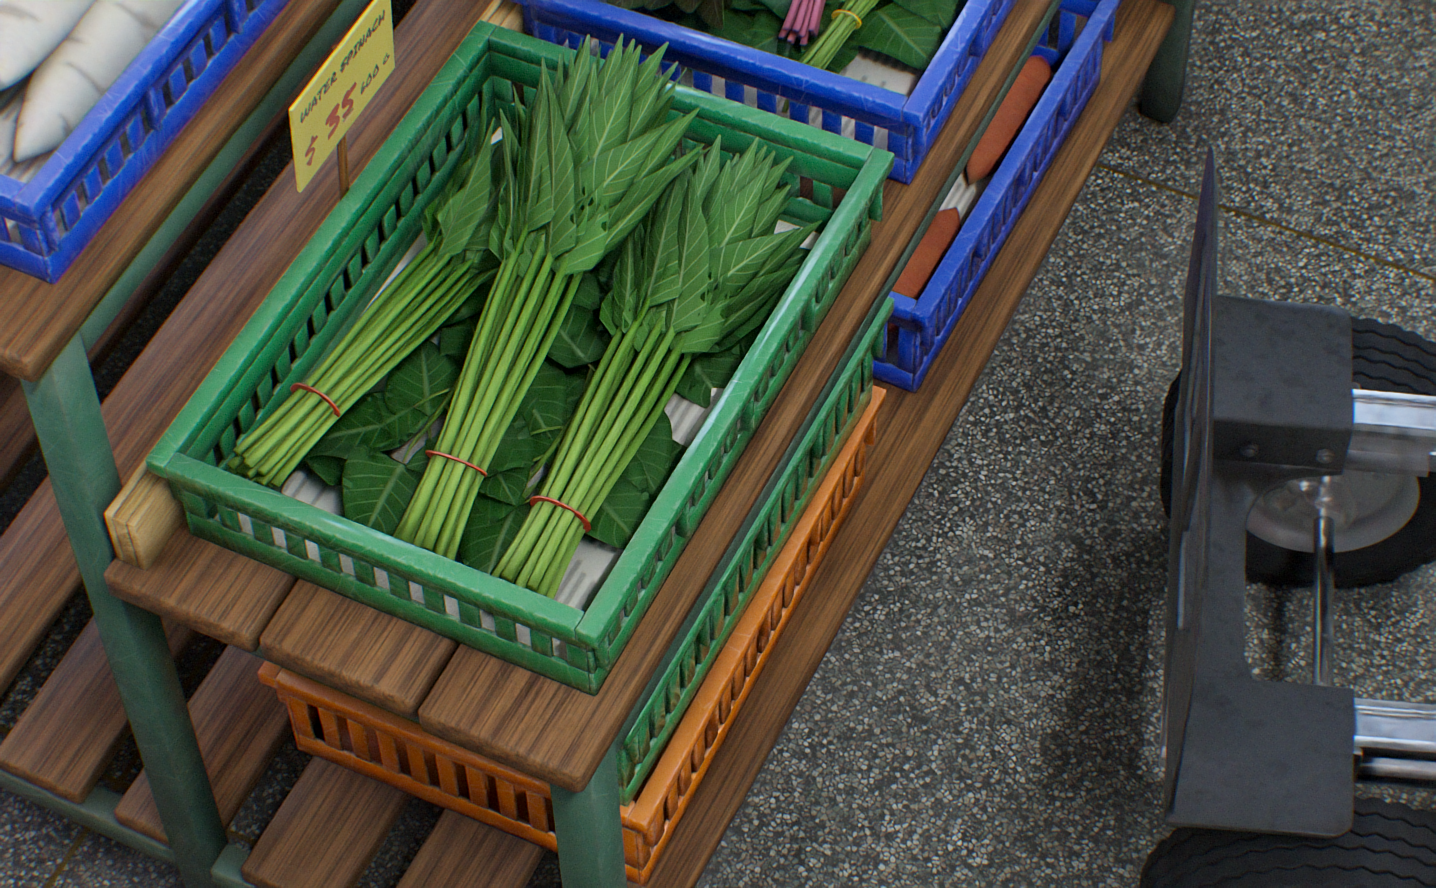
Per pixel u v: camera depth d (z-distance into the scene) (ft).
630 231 5.653
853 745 7.227
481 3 8.227
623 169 5.572
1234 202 8.349
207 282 7.584
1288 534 7.333
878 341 6.657
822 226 6.064
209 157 5.397
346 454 5.618
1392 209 8.328
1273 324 6.838
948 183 6.322
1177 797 6.035
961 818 7.090
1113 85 7.988
